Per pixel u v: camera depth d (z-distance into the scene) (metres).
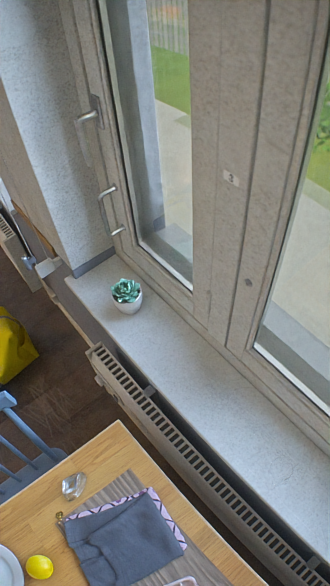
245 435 0.818
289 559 0.812
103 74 0.625
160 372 0.927
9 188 1.216
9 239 1.571
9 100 0.642
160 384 0.908
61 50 0.640
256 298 0.660
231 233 0.599
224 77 0.406
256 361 0.813
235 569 0.716
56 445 1.619
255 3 0.306
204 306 0.868
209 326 0.902
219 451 0.800
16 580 0.698
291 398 0.772
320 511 0.697
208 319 0.896
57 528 0.792
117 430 0.940
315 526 0.678
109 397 1.751
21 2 0.524
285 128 0.390
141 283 1.095
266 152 0.436
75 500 0.834
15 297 2.142
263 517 1.036
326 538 0.659
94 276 1.122
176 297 0.980
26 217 1.224
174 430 1.058
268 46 0.335
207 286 0.794
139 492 0.835
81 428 1.664
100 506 0.814
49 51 0.626
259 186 0.485
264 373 0.812
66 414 1.708
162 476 0.863
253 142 0.442
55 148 0.787
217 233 0.633
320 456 0.770
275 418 0.835
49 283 1.881
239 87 0.399
